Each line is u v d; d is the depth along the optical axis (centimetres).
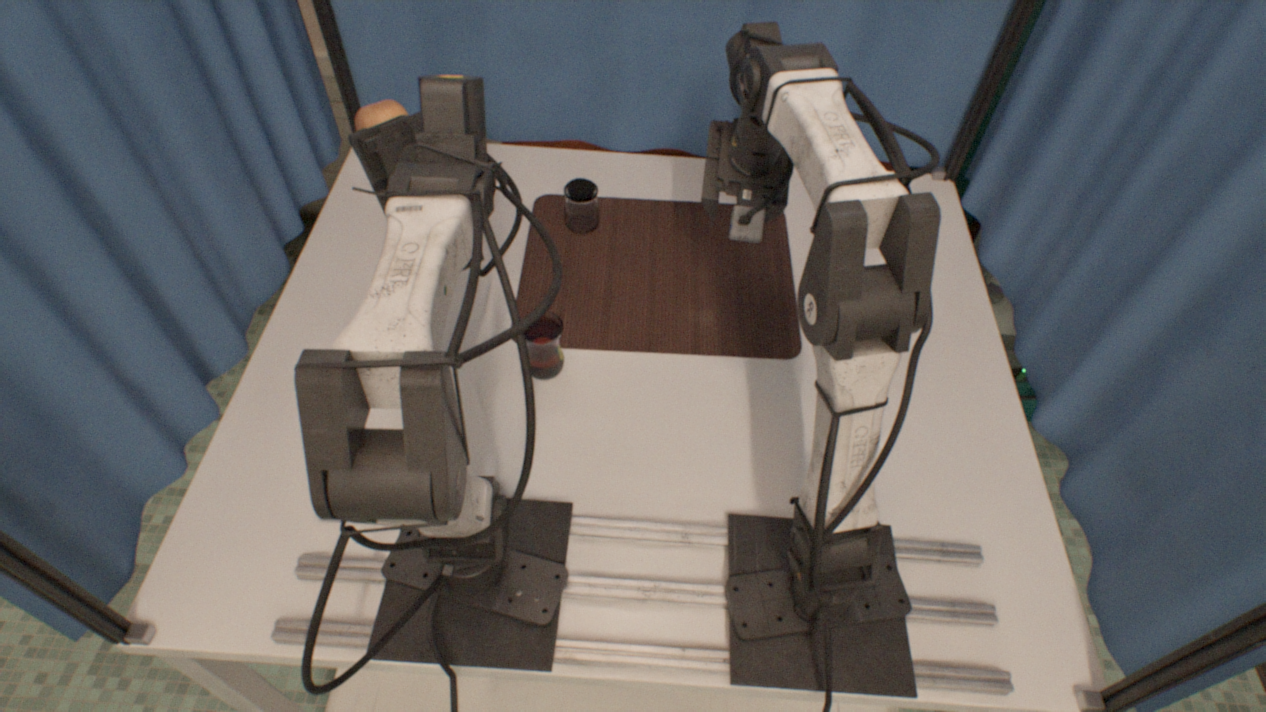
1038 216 110.2
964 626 87.0
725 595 86.3
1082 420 97.2
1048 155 106.2
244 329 108.3
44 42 69.4
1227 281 74.9
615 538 91.0
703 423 102.6
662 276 118.9
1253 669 173.9
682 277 119.0
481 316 112.6
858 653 82.0
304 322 110.5
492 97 131.6
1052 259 105.9
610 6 118.4
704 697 143.3
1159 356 84.2
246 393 102.5
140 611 84.2
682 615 86.4
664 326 112.6
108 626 78.3
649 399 104.7
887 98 129.5
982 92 122.7
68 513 76.5
